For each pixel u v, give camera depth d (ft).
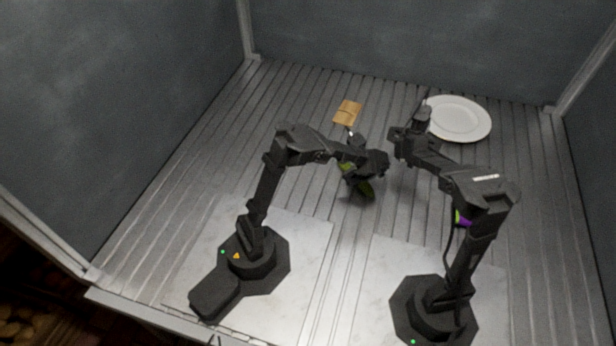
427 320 2.546
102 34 2.757
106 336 5.005
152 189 3.731
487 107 4.598
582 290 2.994
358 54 4.815
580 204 3.564
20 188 2.407
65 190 2.766
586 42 3.834
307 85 4.884
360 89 4.819
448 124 4.311
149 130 3.579
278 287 2.985
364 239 3.327
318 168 3.905
